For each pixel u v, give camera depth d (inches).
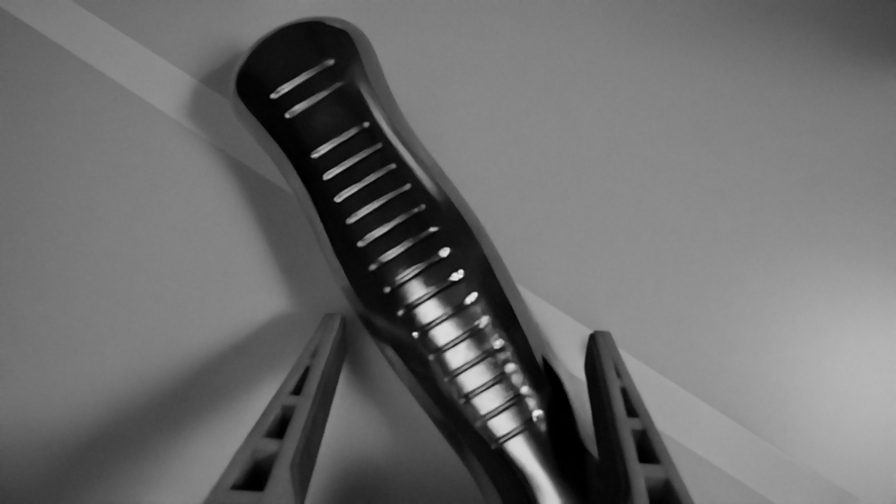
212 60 7.23
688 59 7.30
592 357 6.01
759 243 7.06
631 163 7.15
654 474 4.68
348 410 6.80
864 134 7.22
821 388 6.88
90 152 7.09
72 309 6.89
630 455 4.83
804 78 7.29
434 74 7.24
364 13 7.31
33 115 7.13
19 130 7.11
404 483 6.72
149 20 7.28
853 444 6.82
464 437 5.69
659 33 7.33
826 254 7.05
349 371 6.85
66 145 7.10
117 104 7.16
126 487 6.68
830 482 6.77
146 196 7.04
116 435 6.74
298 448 4.76
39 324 6.86
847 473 6.78
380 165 5.86
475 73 7.25
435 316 5.63
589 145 7.16
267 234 7.01
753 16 7.37
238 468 4.53
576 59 7.28
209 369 6.83
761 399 6.86
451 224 5.82
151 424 6.76
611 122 7.20
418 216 5.77
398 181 5.83
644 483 4.71
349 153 5.88
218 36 7.26
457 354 5.62
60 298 6.90
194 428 6.76
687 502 4.46
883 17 7.39
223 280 6.94
